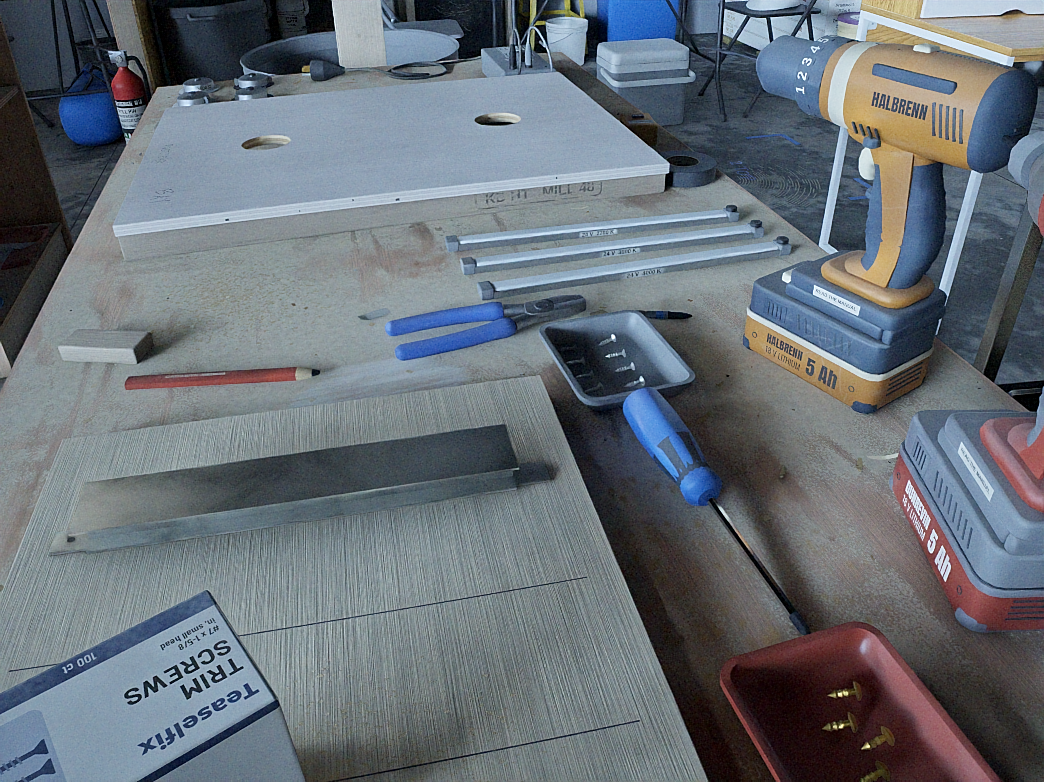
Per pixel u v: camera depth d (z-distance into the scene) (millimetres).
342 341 691
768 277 646
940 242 537
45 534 478
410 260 820
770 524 500
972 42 1833
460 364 658
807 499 517
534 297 749
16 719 250
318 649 407
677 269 786
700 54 3807
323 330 707
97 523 448
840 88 526
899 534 489
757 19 4836
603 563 452
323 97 1161
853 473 537
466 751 360
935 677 404
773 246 806
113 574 451
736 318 710
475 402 582
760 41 4845
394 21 3597
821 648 408
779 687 401
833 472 538
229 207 818
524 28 5194
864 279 571
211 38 3519
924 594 450
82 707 253
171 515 452
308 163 923
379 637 413
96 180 3332
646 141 1095
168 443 550
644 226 863
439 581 444
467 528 477
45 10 4486
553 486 506
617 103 1276
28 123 2479
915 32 2012
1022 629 422
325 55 2287
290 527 481
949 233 2711
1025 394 1112
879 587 455
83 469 528
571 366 648
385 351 676
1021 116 457
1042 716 383
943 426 482
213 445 547
